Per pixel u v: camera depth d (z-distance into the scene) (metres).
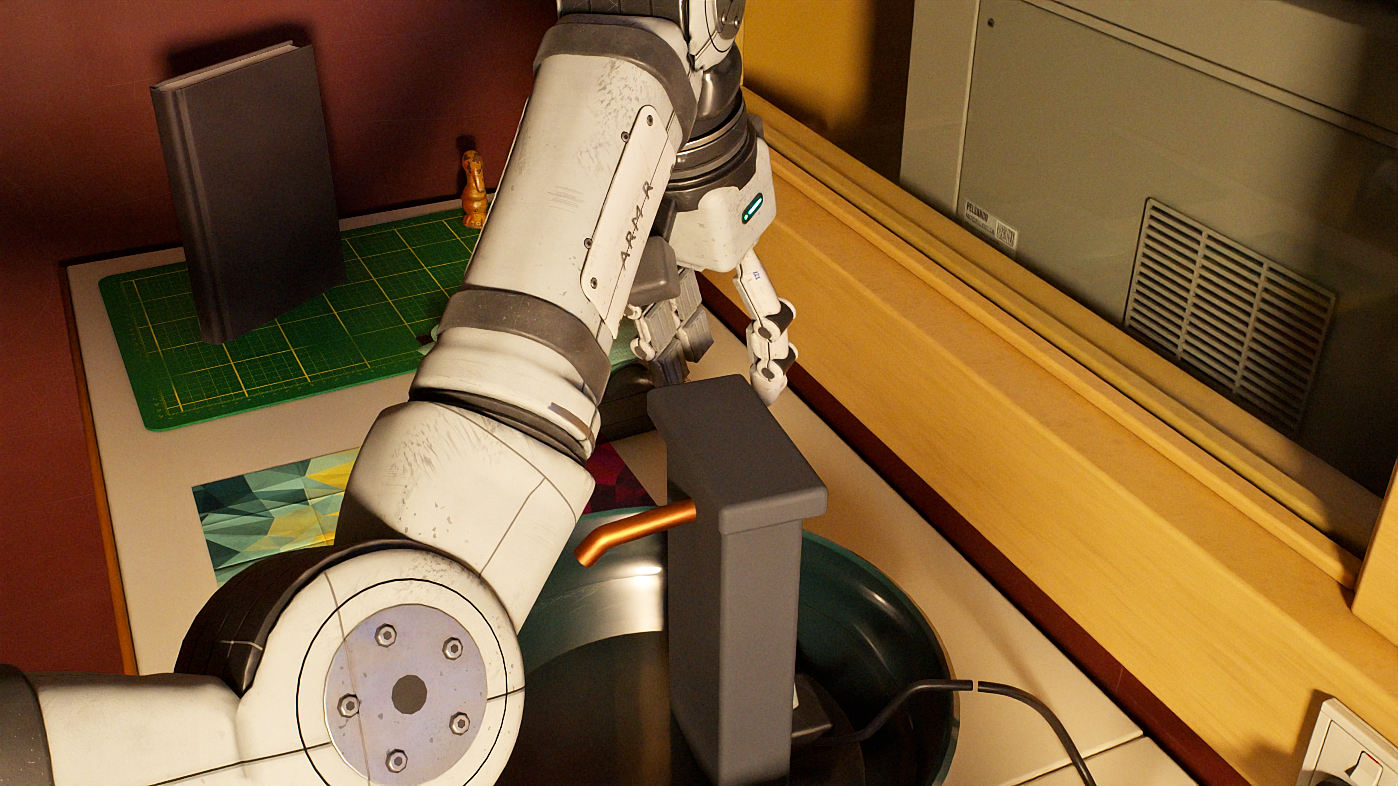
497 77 1.438
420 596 0.424
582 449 0.486
